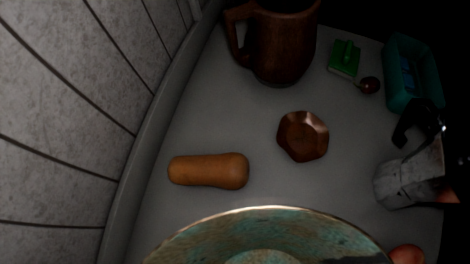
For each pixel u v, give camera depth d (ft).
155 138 1.165
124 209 0.969
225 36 1.544
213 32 1.574
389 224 0.950
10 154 0.387
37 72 0.437
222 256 0.900
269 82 1.260
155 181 1.176
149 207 1.121
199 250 0.727
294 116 1.222
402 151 1.094
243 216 0.623
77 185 0.687
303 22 0.834
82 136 0.684
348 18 4.500
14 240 0.383
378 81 1.172
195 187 1.145
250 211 0.599
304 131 1.204
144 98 1.046
